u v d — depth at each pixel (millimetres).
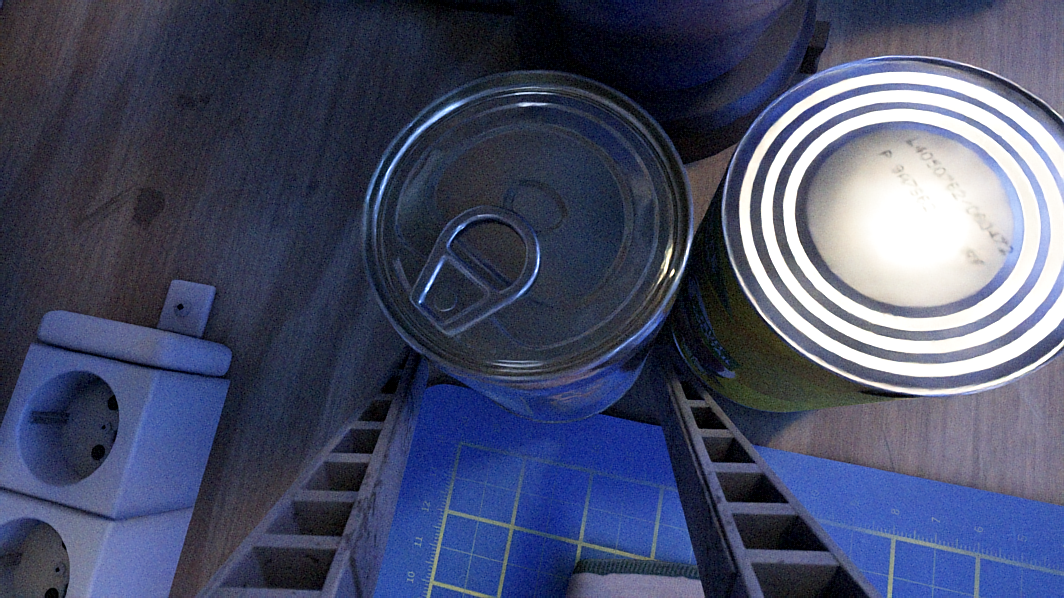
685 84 212
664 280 122
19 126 297
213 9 294
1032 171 123
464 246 130
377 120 266
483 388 131
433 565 217
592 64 214
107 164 283
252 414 244
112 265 270
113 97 292
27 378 216
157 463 215
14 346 269
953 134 127
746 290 127
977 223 122
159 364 211
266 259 259
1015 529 192
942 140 127
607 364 120
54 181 286
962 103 128
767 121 134
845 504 201
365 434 136
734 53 197
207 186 272
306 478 120
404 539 221
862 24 241
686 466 130
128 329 215
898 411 208
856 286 123
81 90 296
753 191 131
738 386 187
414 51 271
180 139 280
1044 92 224
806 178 130
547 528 214
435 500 222
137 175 279
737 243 129
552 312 123
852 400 144
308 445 238
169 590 233
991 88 128
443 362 120
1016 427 201
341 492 117
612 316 121
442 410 229
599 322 121
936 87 130
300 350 247
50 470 215
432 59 269
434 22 273
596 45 193
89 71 298
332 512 116
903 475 201
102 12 305
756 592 96
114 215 276
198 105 283
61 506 204
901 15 240
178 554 235
